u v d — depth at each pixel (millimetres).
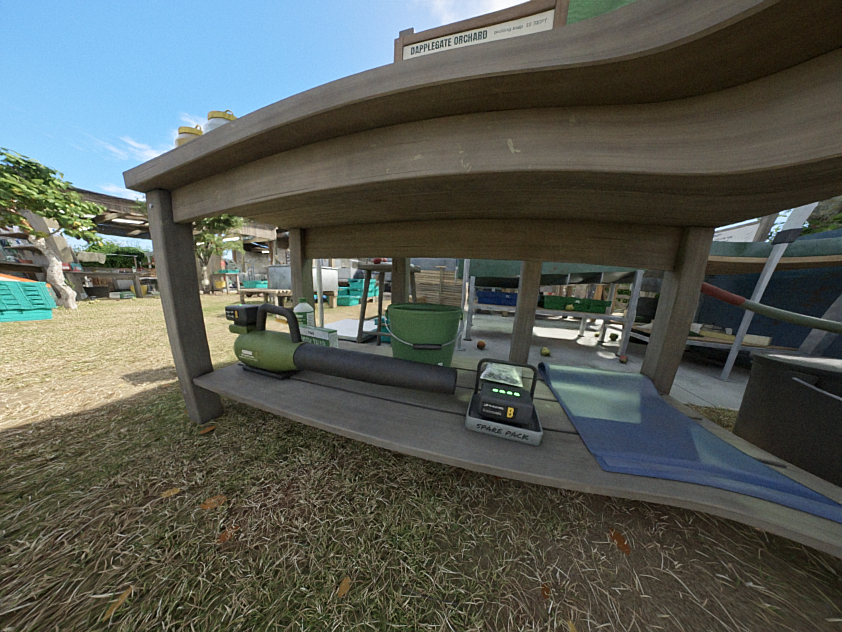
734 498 267
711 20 151
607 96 207
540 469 344
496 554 350
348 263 13332
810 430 394
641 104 207
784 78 179
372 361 536
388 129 300
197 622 242
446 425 462
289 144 340
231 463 496
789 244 978
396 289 1003
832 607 296
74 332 1533
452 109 262
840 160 186
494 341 1885
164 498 384
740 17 149
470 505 449
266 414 711
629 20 161
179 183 446
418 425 458
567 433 447
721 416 735
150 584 264
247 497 419
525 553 349
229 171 405
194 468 474
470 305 1817
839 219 2149
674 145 207
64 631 238
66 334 1474
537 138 250
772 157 188
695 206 428
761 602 284
